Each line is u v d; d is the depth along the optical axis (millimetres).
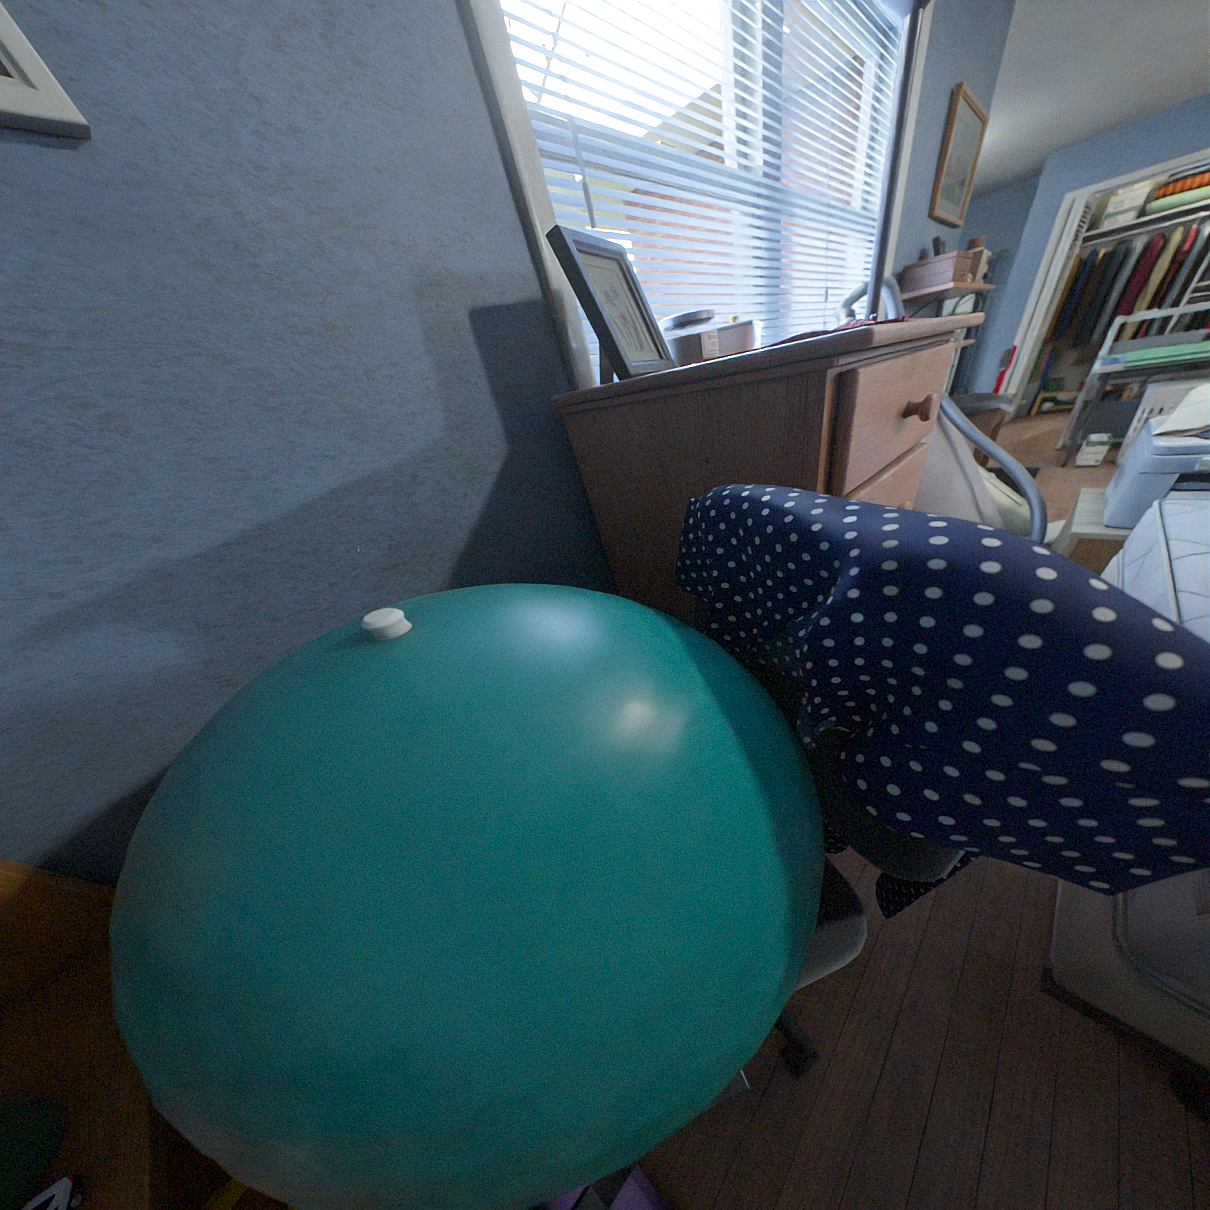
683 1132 584
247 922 169
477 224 533
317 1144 155
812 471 479
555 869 176
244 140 381
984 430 1949
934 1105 567
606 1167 185
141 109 339
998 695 208
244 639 503
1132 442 2479
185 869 187
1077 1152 517
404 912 165
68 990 413
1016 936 707
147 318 375
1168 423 1079
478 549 688
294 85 391
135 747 465
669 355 662
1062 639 187
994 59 1527
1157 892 421
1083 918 526
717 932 193
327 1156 157
